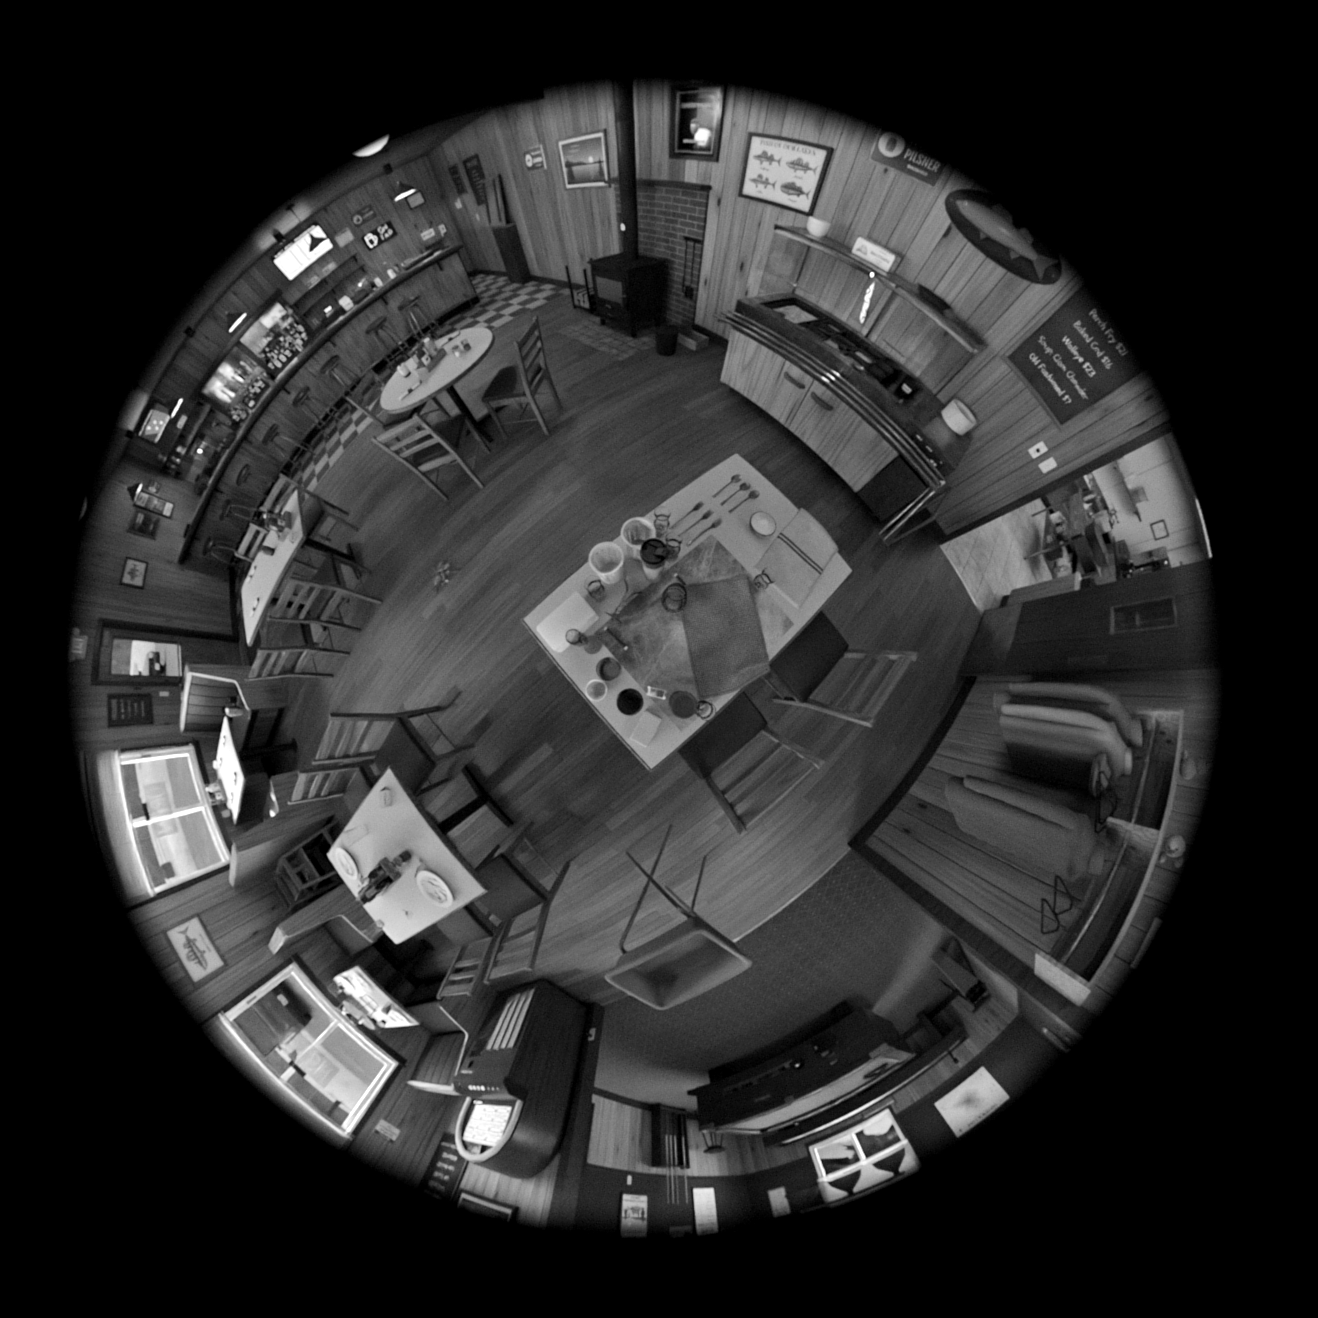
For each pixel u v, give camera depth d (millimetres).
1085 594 651
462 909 1186
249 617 1052
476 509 1836
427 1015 1076
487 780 1700
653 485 1818
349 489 1919
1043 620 996
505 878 1203
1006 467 838
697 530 1005
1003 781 878
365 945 1147
